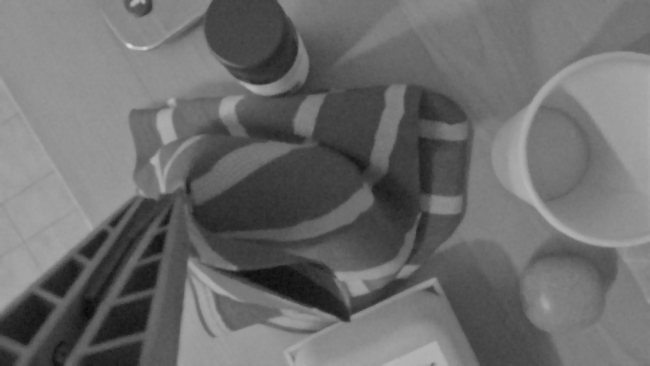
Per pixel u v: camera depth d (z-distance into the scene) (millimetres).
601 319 313
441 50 312
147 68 323
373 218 251
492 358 318
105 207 329
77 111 327
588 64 214
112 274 85
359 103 278
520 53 309
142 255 86
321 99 278
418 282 318
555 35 307
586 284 276
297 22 316
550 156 302
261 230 208
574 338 314
